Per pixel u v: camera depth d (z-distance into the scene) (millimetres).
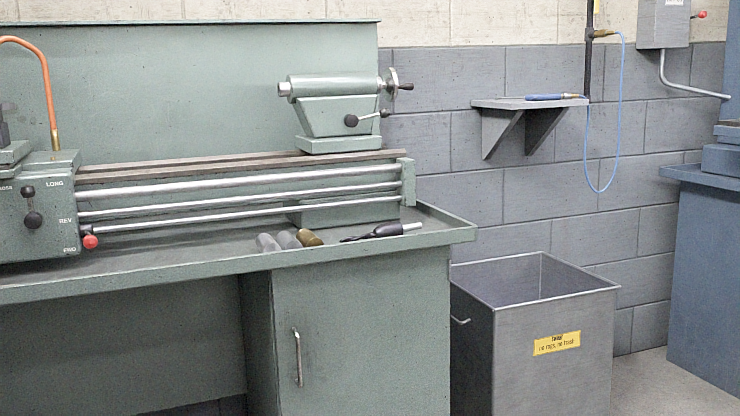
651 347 2579
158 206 1349
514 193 2195
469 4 1994
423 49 1971
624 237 2410
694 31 2330
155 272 1170
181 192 1406
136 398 1722
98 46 1578
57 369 1633
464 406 1932
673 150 2409
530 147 2136
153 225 1354
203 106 1696
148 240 1475
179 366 1746
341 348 1384
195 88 1679
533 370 1790
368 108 1562
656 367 2423
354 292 1368
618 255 2417
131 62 1612
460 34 2004
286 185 1487
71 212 1242
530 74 2122
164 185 1345
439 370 1486
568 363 1831
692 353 2350
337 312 1363
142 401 1729
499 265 2132
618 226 2388
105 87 1602
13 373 1597
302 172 1448
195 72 1671
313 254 1272
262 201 1474
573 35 2151
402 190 1540
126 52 1603
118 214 1324
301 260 1266
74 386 1657
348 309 1371
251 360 1694
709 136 2460
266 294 1348
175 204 1361
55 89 1563
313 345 1359
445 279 1442
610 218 2367
